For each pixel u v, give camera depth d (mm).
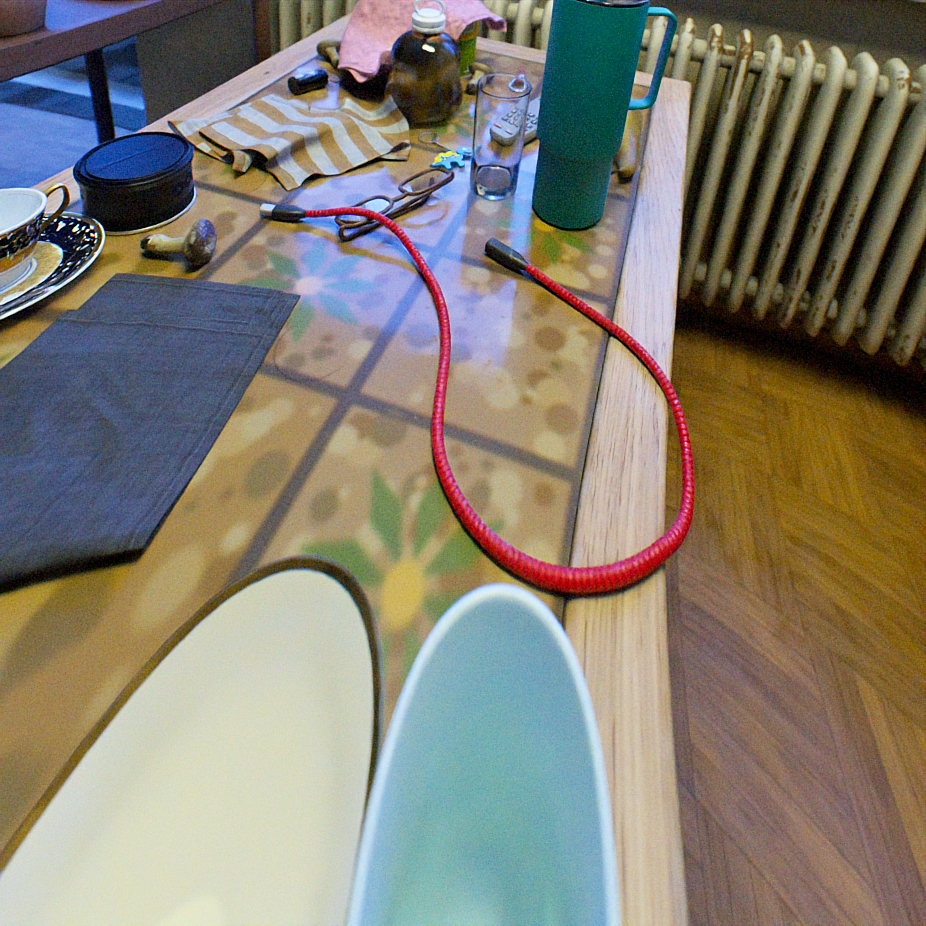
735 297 1219
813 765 899
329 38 1012
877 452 1195
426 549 374
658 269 603
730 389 1255
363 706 300
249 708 320
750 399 1241
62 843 298
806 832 871
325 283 540
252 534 378
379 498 393
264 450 412
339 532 378
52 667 354
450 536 380
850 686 951
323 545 374
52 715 345
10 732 345
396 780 263
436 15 770
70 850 300
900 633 1006
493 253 586
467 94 889
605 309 549
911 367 1325
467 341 502
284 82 861
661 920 318
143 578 369
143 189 557
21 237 497
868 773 912
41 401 437
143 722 307
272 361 467
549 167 624
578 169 611
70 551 373
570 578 364
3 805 334
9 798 335
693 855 839
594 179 620
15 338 481
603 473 419
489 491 402
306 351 477
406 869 285
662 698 348
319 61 933
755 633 954
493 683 289
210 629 316
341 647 315
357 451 415
